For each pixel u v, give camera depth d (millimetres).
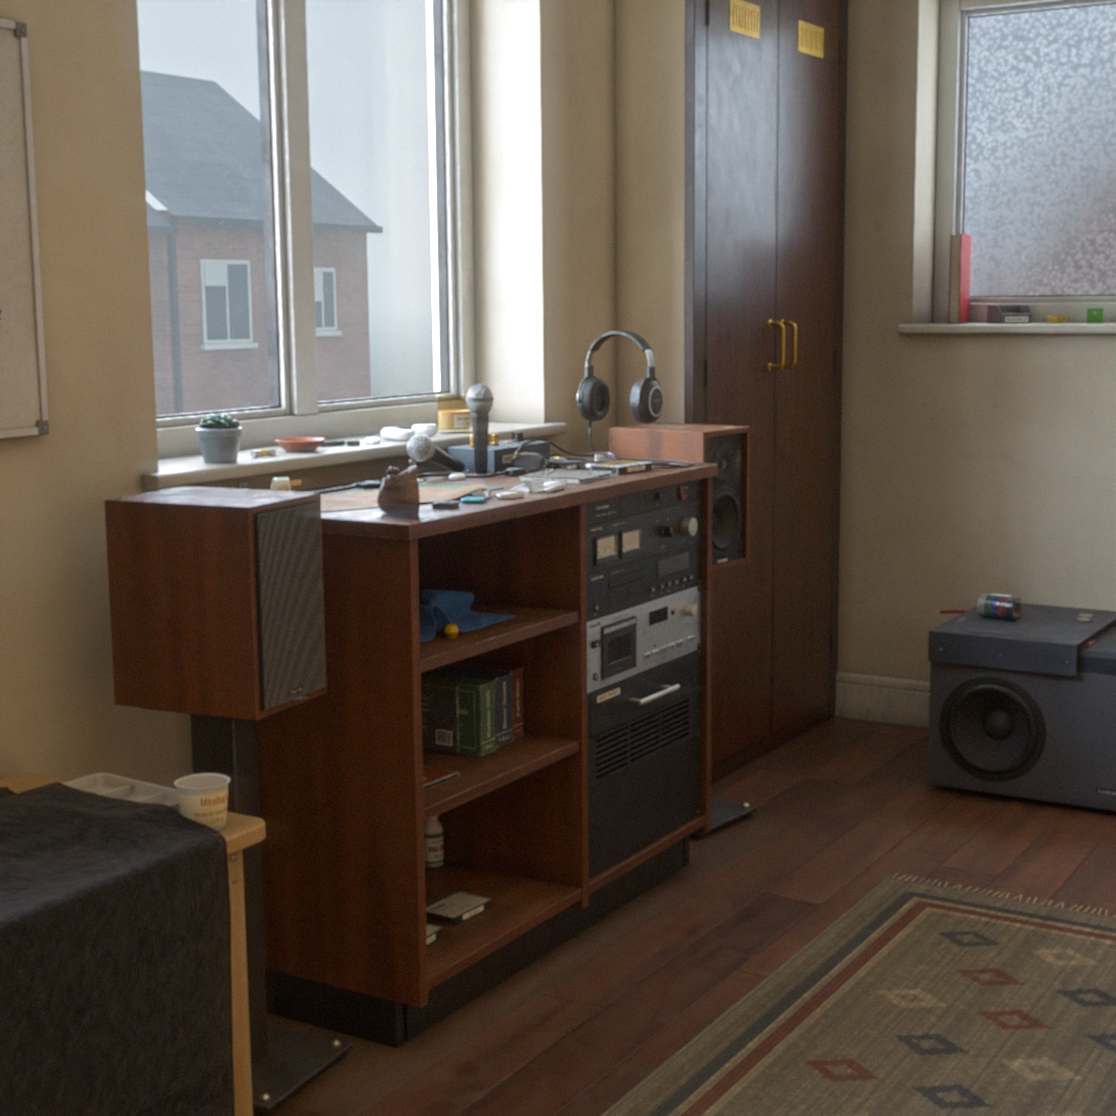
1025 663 3924
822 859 3613
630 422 4037
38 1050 1947
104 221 2626
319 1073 2633
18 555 2528
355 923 2727
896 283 4597
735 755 4286
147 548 2452
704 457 3638
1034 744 3947
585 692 3057
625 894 3353
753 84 4094
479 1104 2525
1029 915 3261
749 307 4164
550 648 3069
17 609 2534
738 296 4106
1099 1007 2837
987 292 4661
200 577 2420
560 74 3732
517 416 3811
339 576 2646
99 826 2187
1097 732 3874
